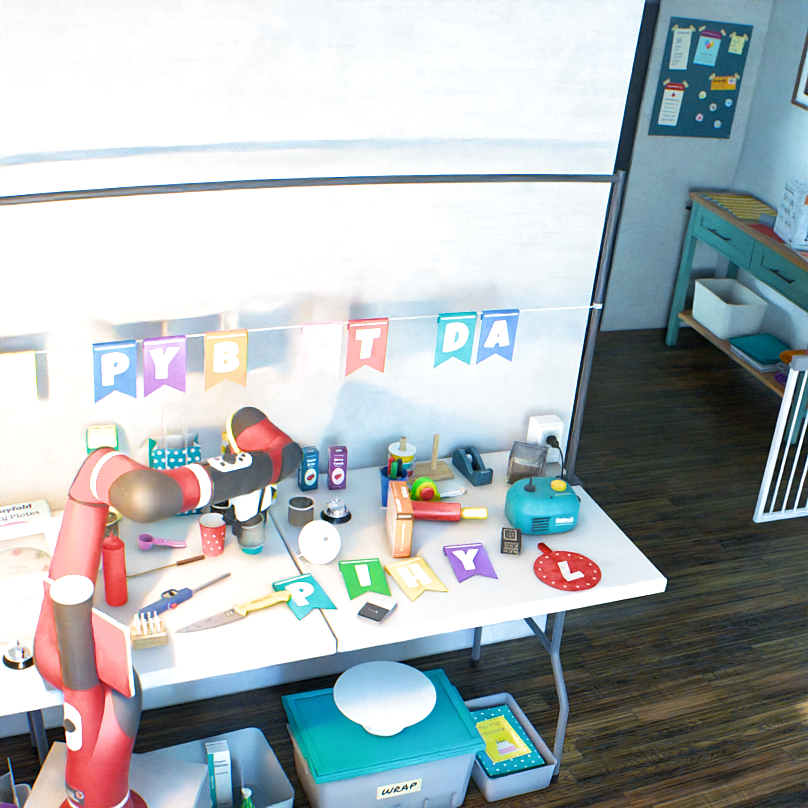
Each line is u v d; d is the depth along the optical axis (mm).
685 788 3758
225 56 2645
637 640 4343
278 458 2546
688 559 4855
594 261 3568
